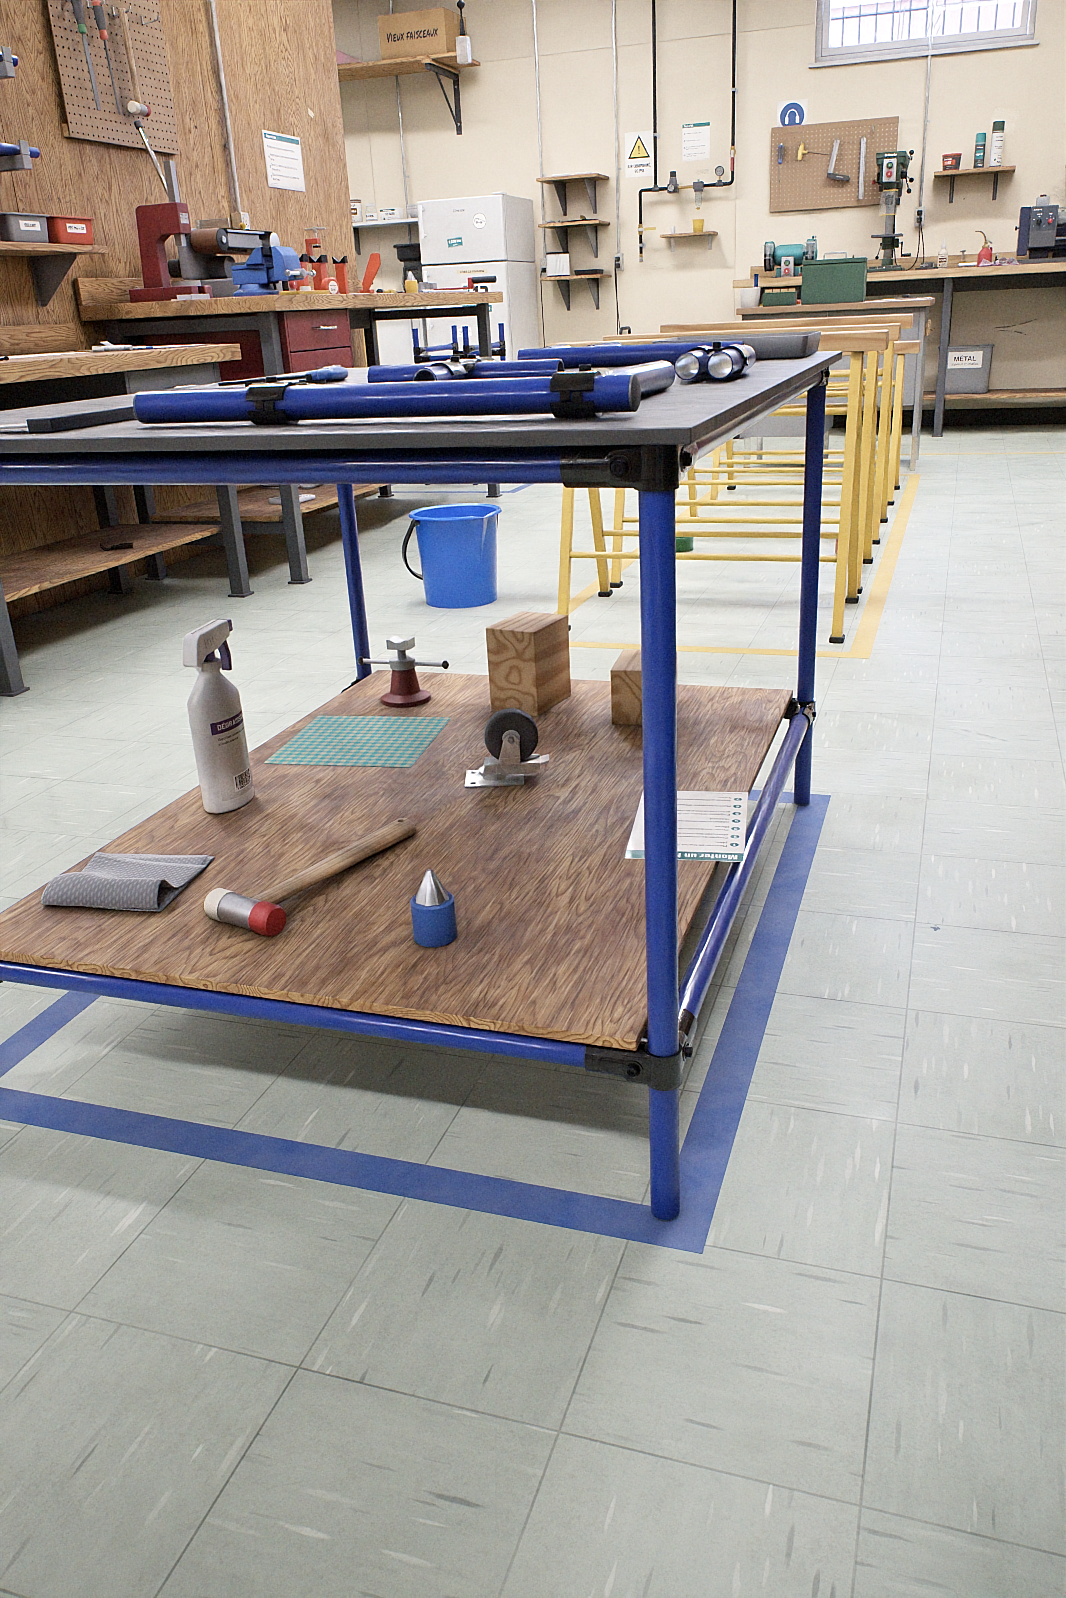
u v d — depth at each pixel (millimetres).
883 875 1813
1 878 1949
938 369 6930
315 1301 1081
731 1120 1290
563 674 2014
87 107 3769
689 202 7566
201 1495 907
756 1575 831
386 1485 908
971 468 5779
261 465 988
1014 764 2206
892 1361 991
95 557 3382
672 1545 854
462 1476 912
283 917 1303
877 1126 1270
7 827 2149
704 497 5322
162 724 2661
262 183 4761
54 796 2281
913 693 2619
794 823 2005
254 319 3715
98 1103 1371
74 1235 1174
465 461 933
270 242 4384
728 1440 930
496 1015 1135
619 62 7396
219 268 4223
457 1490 901
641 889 1364
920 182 7121
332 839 1535
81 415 1098
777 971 1569
